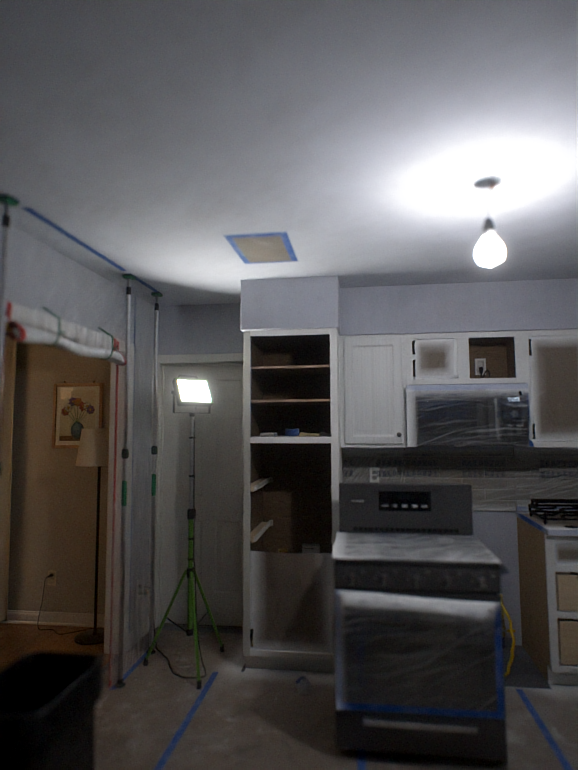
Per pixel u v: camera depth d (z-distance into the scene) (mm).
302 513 3868
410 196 2183
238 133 1703
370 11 1203
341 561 2456
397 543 2814
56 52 1329
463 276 3376
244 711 2798
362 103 1548
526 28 1258
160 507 4068
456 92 1499
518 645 3607
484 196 2188
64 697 1616
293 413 3939
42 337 2330
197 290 3686
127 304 3269
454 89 1486
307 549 3703
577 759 2382
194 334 4098
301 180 2034
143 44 1303
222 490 4055
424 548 2704
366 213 2357
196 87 1470
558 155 1856
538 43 1308
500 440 3370
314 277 3361
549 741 2516
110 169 1937
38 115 1598
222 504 4043
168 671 3258
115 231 2556
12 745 1487
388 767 2334
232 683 3101
